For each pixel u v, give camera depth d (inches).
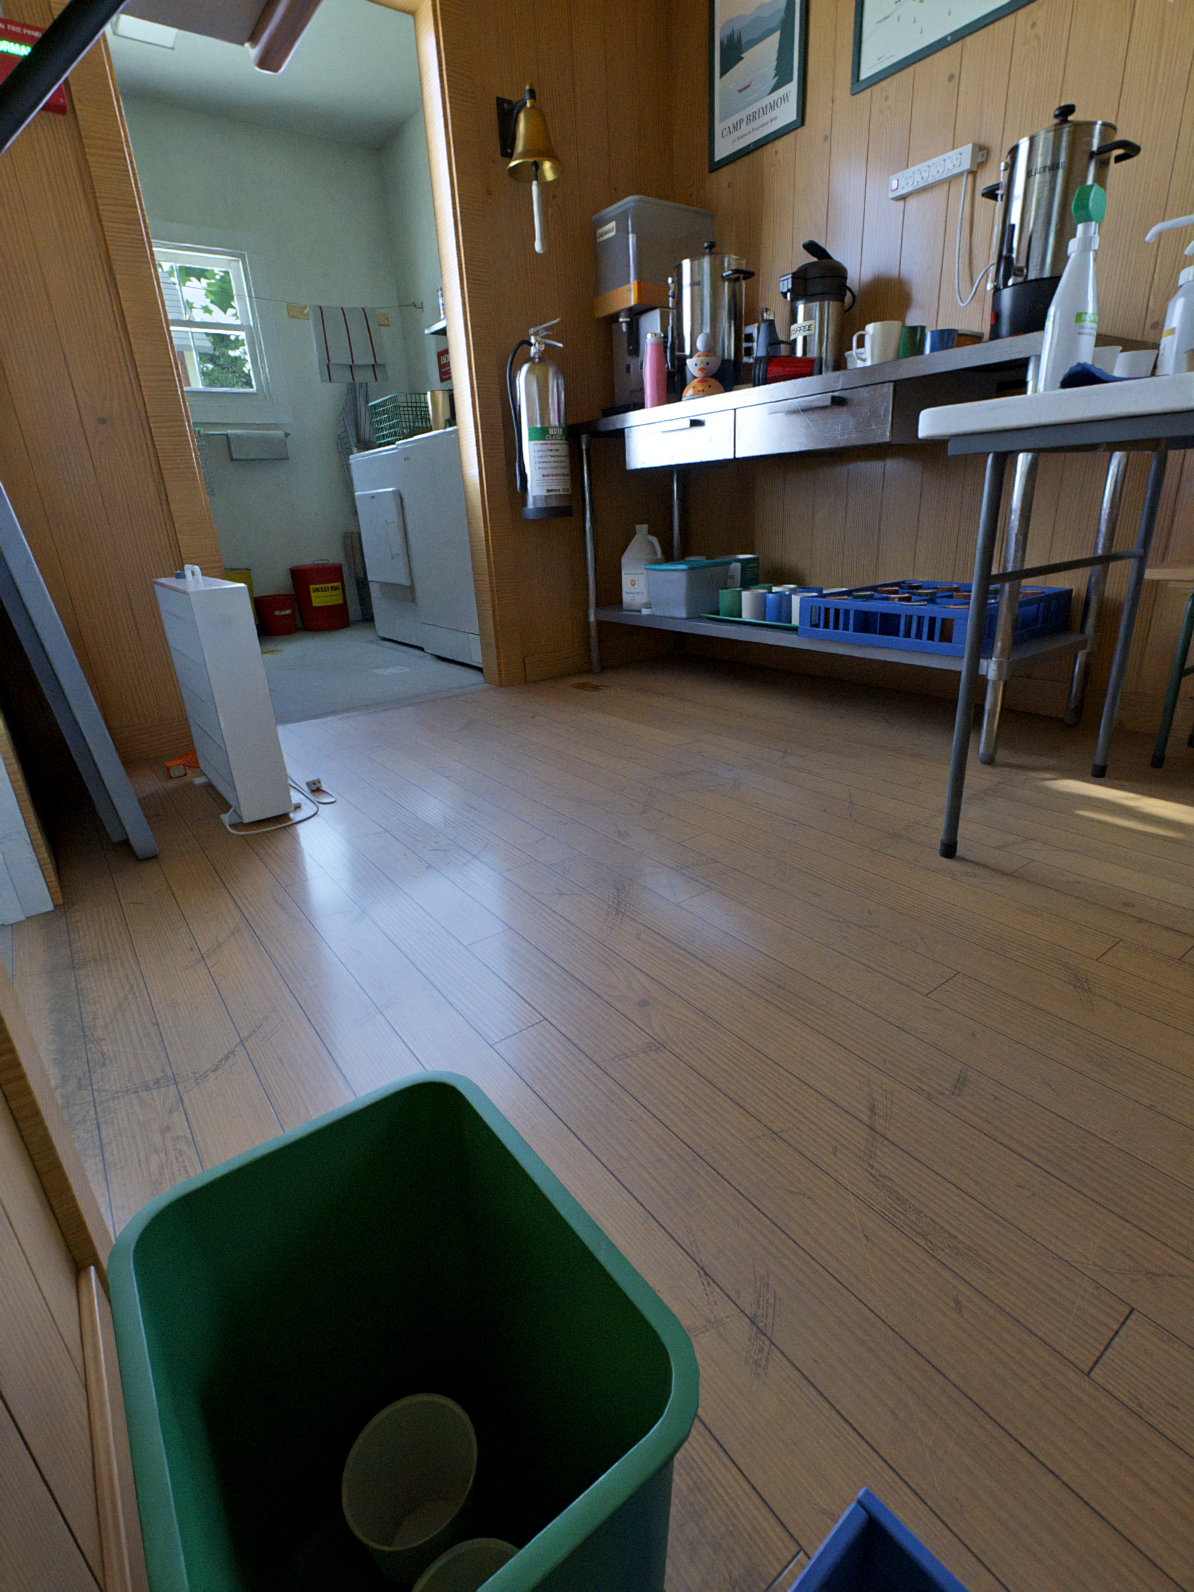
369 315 167.64
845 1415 21.98
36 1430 15.01
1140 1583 18.33
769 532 111.41
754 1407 22.29
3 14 66.16
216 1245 16.65
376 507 142.32
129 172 74.05
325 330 163.51
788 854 56.30
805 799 66.22
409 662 136.93
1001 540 85.67
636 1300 13.37
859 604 77.89
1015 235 63.77
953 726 83.99
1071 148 59.91
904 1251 26.60
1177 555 73.06
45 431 75.85
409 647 152.32
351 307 165.85
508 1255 18.14
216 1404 17.02
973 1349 23.47
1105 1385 22.36
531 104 88.99
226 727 63.11
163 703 88.24
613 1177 30.14
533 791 71.53
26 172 70.32
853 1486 20.40
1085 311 46.13
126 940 49.46
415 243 170.03
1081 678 79.27
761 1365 23.35
